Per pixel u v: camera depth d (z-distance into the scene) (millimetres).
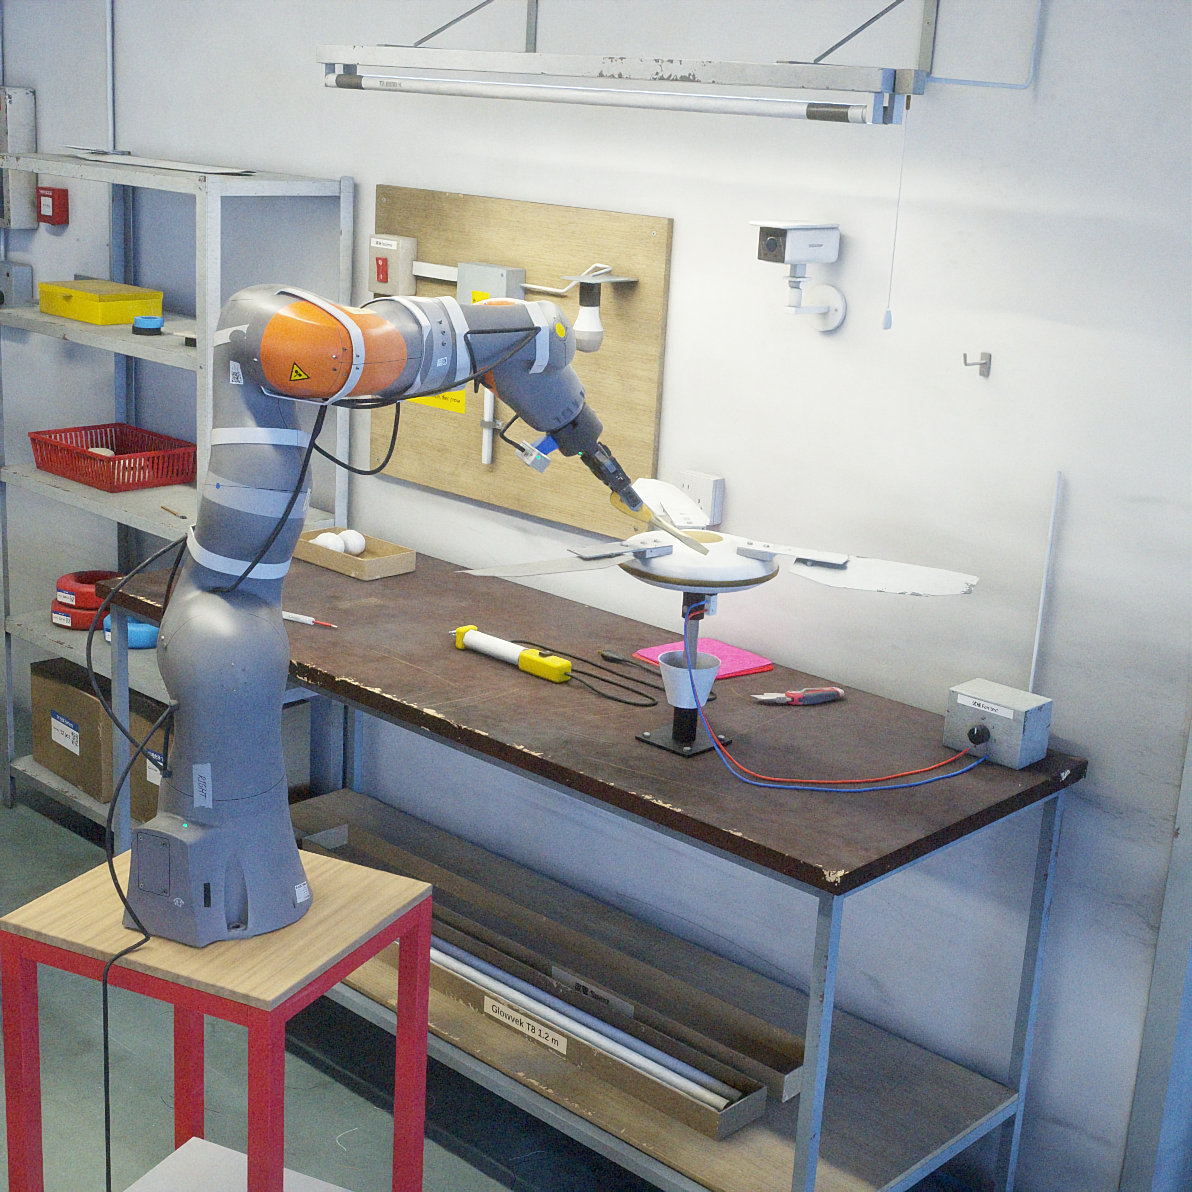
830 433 3162
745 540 2838
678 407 3389
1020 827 3027
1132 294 2741
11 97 4656
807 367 3173
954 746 2905
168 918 2356
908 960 3231
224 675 2286
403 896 2534
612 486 2665
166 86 4316
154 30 4312
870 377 3087
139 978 2317
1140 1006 2927
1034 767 2852
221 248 4271
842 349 3117
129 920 2386
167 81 4310
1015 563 2953
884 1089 3021
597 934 3515
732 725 2963
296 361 2222
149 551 4688
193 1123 2844
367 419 4008
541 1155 3235
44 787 4457
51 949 2372
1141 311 2735
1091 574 2863
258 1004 2239
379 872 2606
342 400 2282
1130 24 2675
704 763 2787
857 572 2680
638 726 2932
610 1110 2911
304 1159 3181
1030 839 3018
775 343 3212
